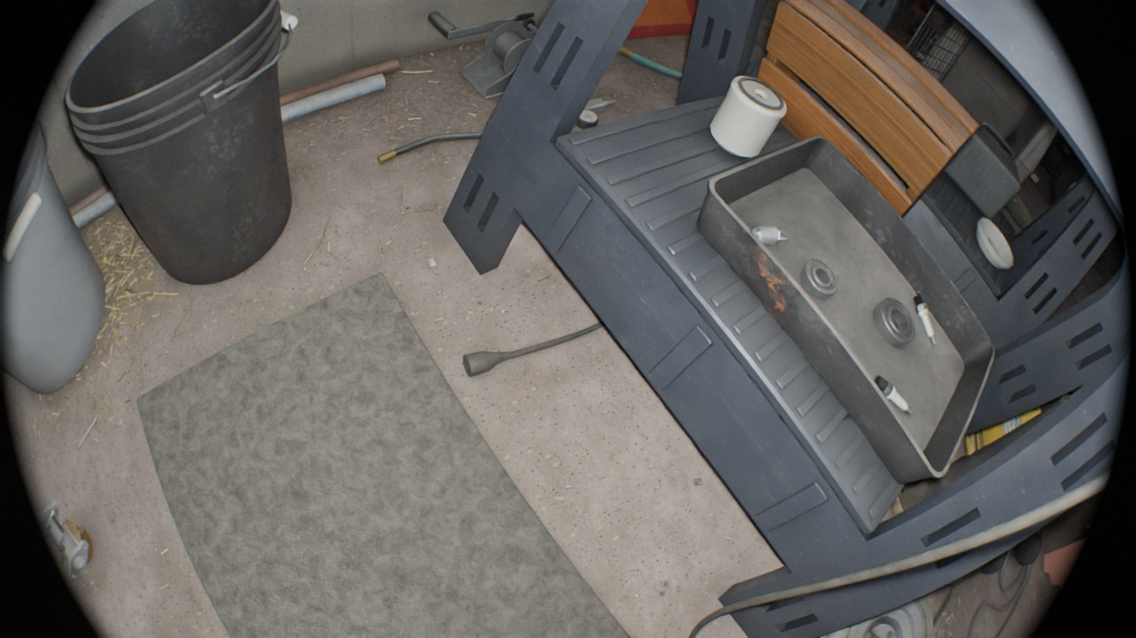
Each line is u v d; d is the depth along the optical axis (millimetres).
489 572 533
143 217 471
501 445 627
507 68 923
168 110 364
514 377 676
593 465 639
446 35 878
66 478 417
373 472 560
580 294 763
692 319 513
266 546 479
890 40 515
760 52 1365
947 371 530
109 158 370
